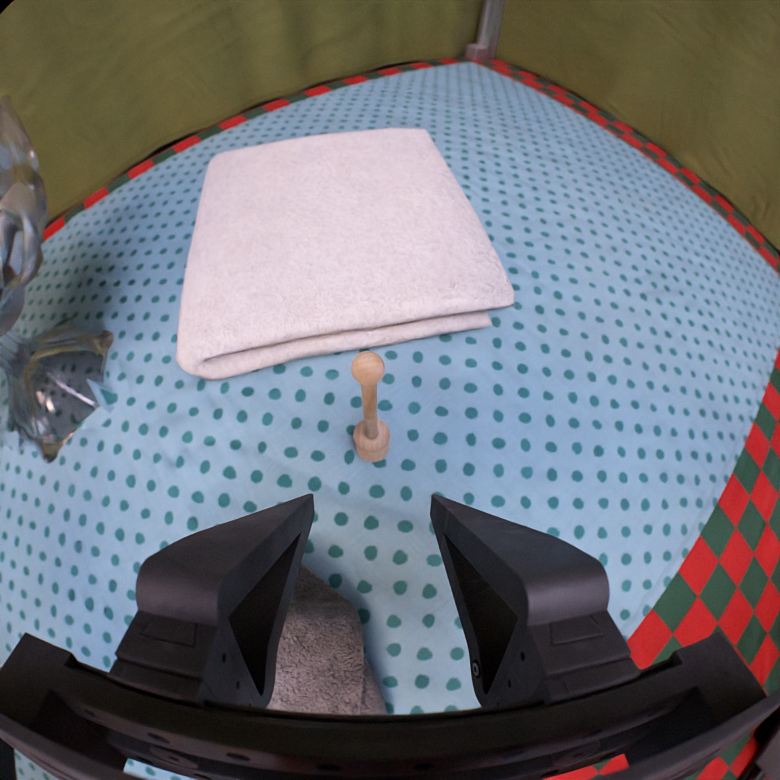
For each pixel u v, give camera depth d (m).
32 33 0.137
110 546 0.196
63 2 0.136
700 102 0.335
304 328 0.218
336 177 0.272
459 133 0.389
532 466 0.232
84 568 0.187
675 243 0.336
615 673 0.051
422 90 0.444
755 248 0.363
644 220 0.346
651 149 0.436
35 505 0.199
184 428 0.232
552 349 0.268
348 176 0.273
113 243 0.304
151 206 0.326
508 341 0.268
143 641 0.052
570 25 0.400
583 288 0.294
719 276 0.323
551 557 0.075
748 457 0.238
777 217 0.343
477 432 0.240
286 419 0.238
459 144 0.377
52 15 0.139
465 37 0.509
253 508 0.215
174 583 0.061
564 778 0.147
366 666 0.169
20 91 0.178
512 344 0.267
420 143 0.301
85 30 0.184
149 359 0.252
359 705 0.151
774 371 0.277
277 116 0.402
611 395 0.254
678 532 0.214
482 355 0.263
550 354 0.266
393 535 0.212
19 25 0.117
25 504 0.198
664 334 0.281
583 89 0.480
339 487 0.223
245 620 0.090
